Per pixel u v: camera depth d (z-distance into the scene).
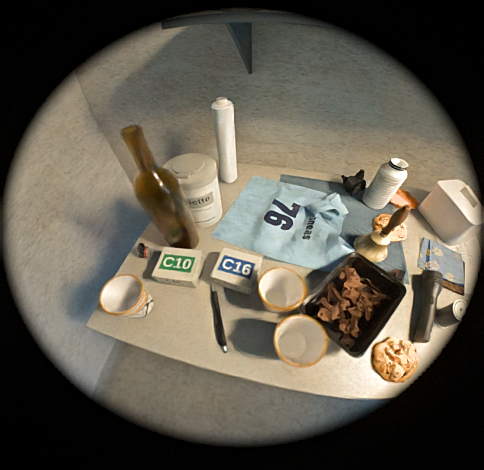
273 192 0.603
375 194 0.525
